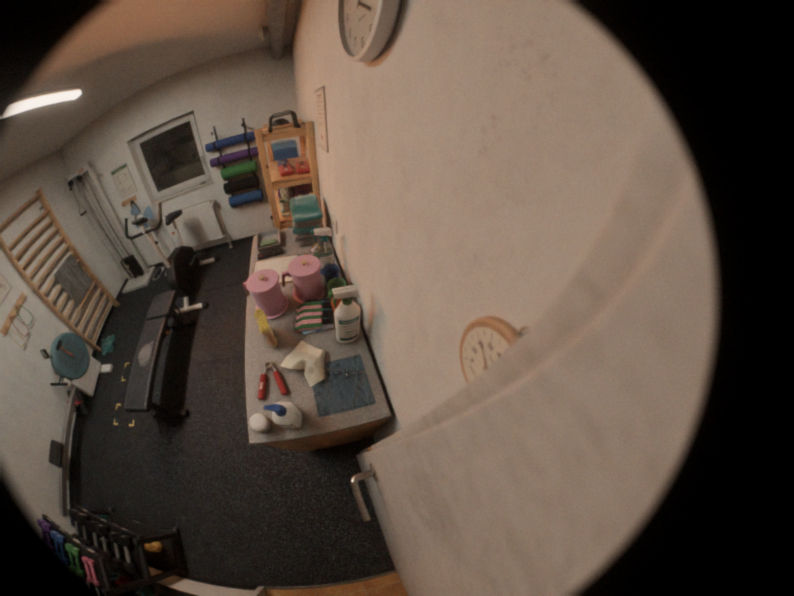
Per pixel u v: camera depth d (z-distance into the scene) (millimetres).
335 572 677
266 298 873
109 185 1656
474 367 238
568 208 97
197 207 2354
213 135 1841
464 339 254
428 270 343
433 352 375
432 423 165
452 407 131
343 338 834
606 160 51
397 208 397
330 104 630
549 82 58
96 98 587
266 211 2807
